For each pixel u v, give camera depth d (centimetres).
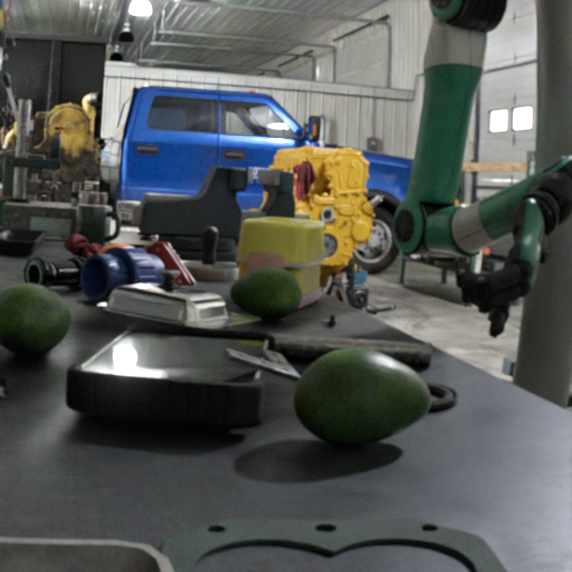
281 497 44.5
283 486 46.3
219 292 130.2
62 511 41.7
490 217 119.0
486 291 94.3
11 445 52.3
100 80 938.4
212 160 953.0
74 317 101.8
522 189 112.0
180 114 1537.7
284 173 174.6
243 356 62.2
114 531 39.4
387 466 49.2
